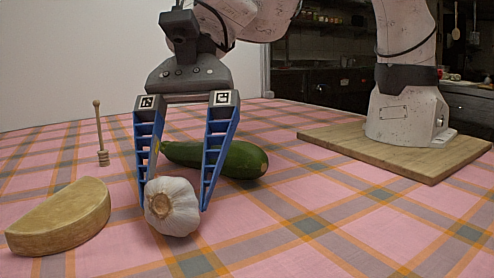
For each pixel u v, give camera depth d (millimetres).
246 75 1153
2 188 364
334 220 291
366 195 341
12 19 696
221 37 366
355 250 240
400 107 473
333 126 627
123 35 890
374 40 4346
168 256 241
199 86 322
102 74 888
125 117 880
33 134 707
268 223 292
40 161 486
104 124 790
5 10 676
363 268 217
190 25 290
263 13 386
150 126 312
